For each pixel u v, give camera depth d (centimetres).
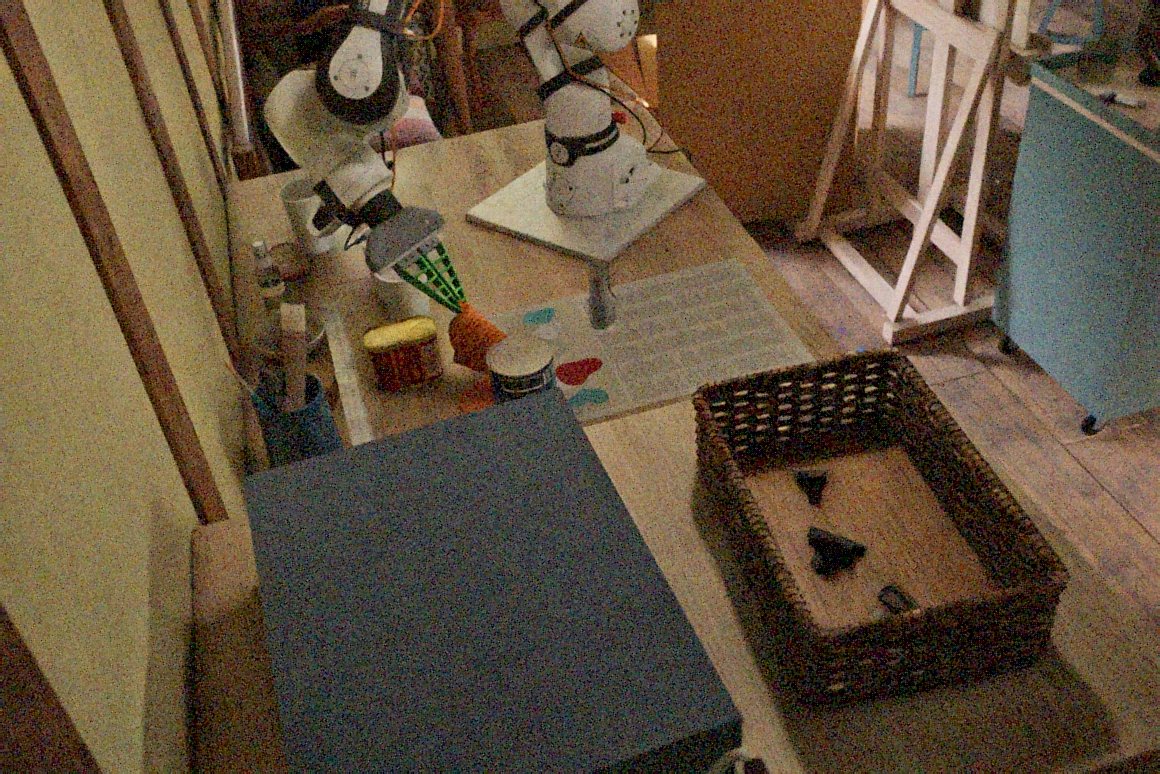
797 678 85.1
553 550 83.8
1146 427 267.3
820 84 327.8
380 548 85.6
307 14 398.1
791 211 352.9
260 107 315.0
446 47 382.2
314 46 405.2
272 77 332.9
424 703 74.2
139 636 79.5
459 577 82.6
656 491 103.8
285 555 85.9
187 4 242.8
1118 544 240.3
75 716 62.8
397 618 80.1
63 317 80.4
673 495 103.2
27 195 79.2
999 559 89.5
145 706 76.8
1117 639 87.0
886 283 313.3
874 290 313.2
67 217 89.0
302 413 137.9
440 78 465.2
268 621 80.9
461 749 71.3
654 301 173.7
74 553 69.5
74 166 92.2
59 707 58.3
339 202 144.2
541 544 84.4
